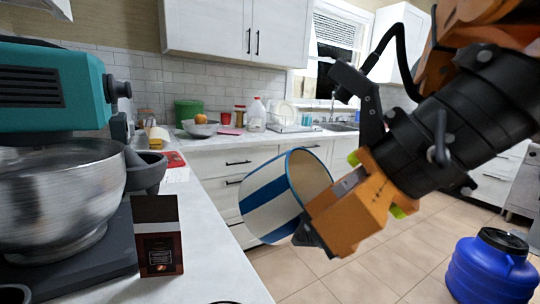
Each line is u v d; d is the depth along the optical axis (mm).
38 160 399
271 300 330
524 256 1195
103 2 1238
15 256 324
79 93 291
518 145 2311
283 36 1560
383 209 113
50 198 277
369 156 162
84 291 322
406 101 3319
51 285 297
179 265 356
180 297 324
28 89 264
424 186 150
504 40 154
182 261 355
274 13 1478
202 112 1503
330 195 133
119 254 351
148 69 1438
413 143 141
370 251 1771
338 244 113
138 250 334
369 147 176
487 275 1219
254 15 1400
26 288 232
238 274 371
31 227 275
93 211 326
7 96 256
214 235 462
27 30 1115
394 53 2317
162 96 1525
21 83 259
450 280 1426
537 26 147
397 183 153
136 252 360
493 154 132
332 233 114
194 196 615
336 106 2456
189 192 635
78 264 327
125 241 380
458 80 138
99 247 362
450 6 145
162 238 336
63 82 280
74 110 293
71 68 280
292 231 203
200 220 509
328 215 114
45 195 272
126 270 343
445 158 98
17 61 254
